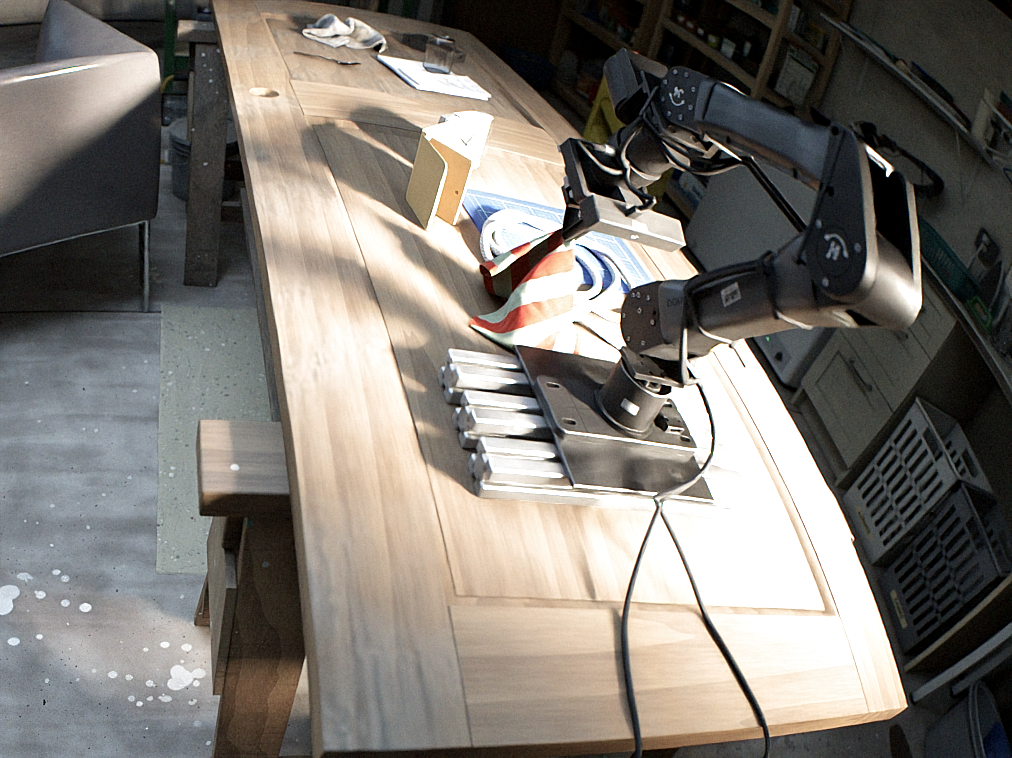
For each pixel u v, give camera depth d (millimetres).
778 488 640
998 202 656
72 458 1554
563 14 2808
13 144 1240
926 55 640
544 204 918
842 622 540
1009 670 1035
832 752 1208
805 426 1794
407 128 998
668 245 530
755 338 1967
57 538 1450
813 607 560
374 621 531
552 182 970
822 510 619
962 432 1174
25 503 1492
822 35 1199
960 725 1028
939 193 956
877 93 1093
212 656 869
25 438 1582
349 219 834
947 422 1212
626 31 2357
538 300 673
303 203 829
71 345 1739
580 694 502
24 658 1319
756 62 1640
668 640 527
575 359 647
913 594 1327
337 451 613
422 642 523
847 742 1218
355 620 531
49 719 1263
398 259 790
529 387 633
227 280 1892
